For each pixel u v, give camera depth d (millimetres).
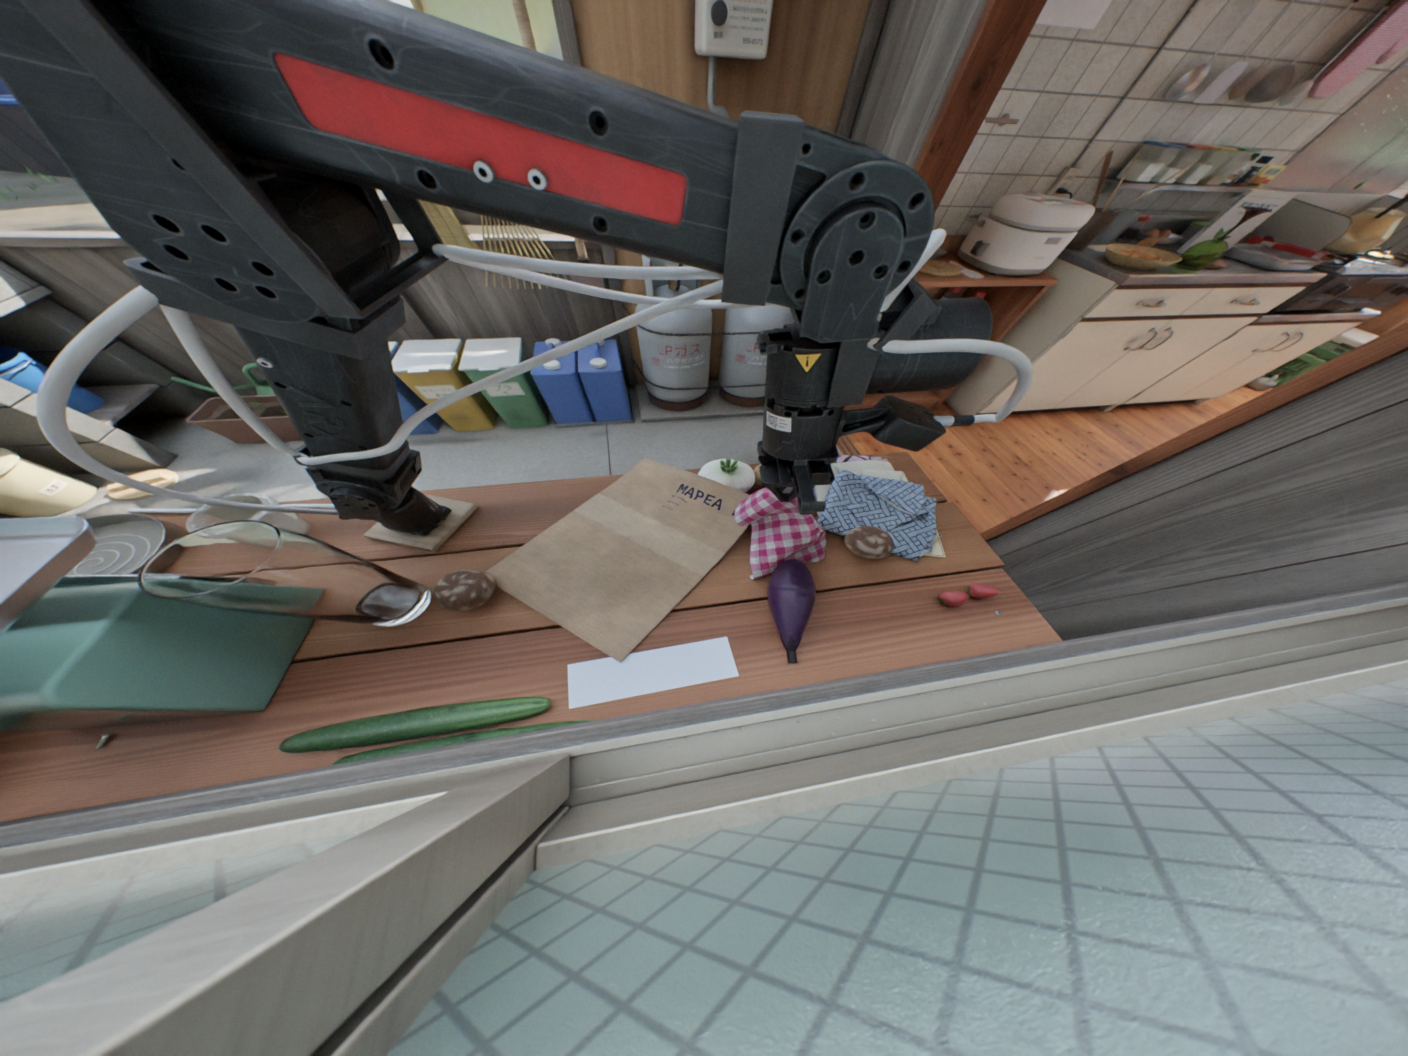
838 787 163
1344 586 440
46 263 1158
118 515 411
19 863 149
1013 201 1168
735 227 138
